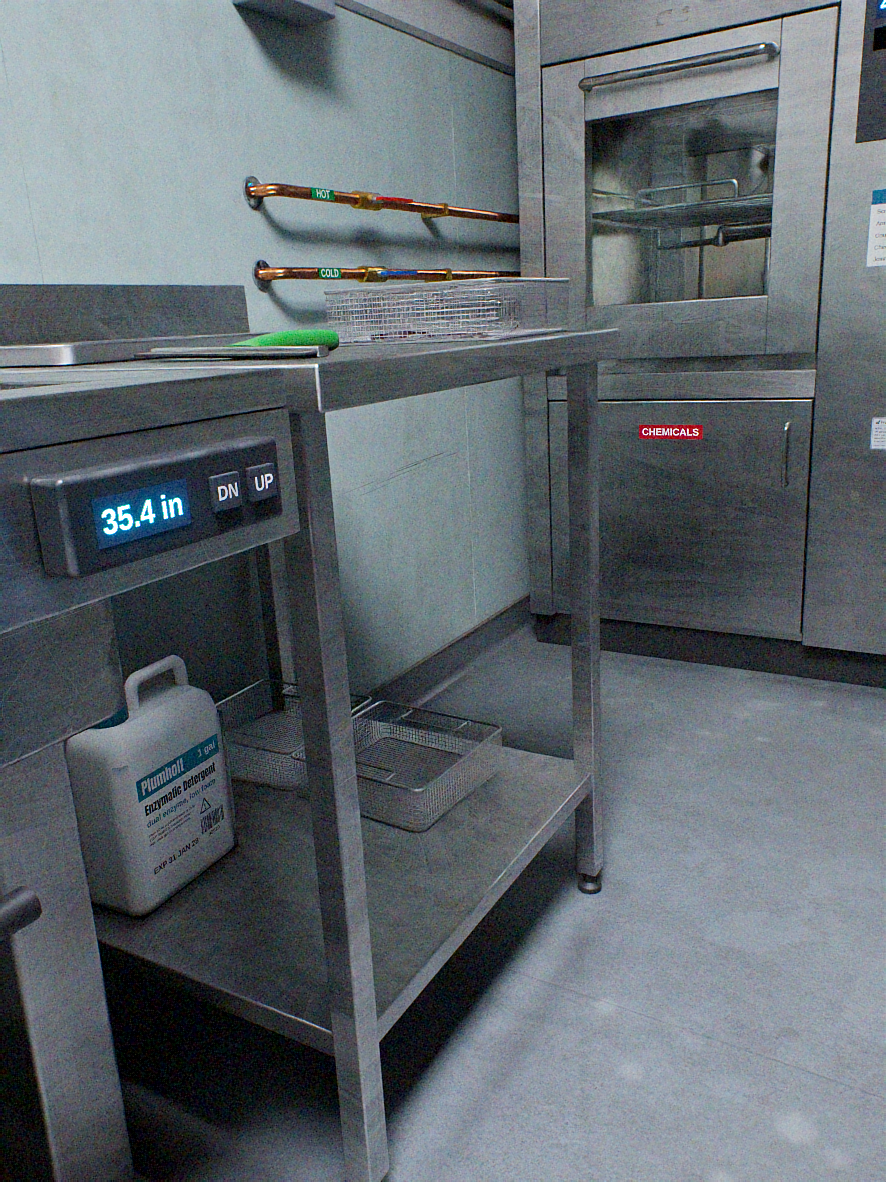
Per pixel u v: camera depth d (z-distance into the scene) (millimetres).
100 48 1422
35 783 904
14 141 1316
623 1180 1064
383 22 2005
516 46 2316
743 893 1551
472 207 2395
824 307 2124
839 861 1625
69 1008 966
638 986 1355
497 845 1320
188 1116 1182
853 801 1812
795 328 2164
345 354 938
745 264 4760
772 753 2016
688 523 2407
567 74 2273
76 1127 990
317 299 1901
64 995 959
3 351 1040
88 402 580
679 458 2375
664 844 1701
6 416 534
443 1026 1300
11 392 585
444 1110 1166
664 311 2300
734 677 2429
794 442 2229
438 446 2358
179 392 642
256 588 1821
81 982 976
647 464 2420
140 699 1245
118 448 603
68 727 688
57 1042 958
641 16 2160
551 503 2585
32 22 1327
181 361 987
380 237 2067
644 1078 1197
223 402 679
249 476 664
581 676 1469
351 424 2037
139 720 1184
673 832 1737
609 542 2529
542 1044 1259
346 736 902
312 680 874
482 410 2538
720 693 2335
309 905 1210
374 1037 998
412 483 2270
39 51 1338
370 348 1084
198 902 1231
